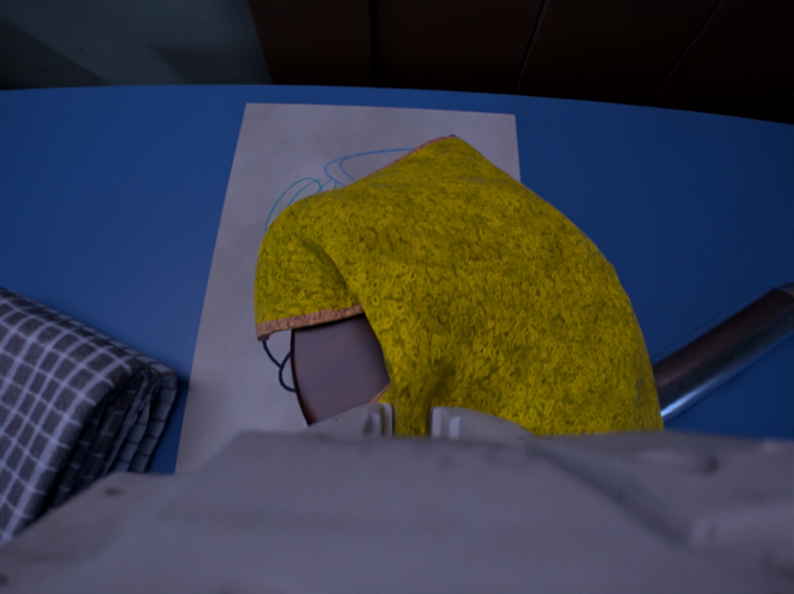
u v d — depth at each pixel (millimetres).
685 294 280
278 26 377
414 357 97
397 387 93
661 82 420
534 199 152
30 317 201
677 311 276
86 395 179
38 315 205
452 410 92
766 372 263
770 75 390
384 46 404
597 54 394
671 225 298
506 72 425
